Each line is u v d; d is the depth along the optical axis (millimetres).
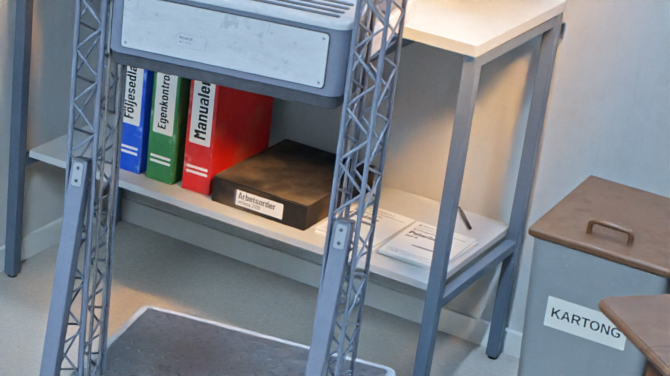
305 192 3986
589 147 3940
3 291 4315
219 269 4533
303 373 3686
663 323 2795
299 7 2991
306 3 3023
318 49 2972
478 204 4153
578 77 3891
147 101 4081
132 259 4541
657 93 3800
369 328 4308
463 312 4287
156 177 4132
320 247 3880
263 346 3779
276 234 3933
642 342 2731
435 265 3693
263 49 3011
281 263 4520
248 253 4566
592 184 3815
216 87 3953
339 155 3052
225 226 4590
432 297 3726
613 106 3870
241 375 3656
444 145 4145
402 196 4184
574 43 3866
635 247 3526
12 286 4343
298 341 4213
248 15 2997
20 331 4136
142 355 3696
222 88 3966
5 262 4374
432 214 4102
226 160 4101
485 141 4081
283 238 3926
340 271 3118
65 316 3337
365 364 3747
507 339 4232
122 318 4241
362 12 2951
